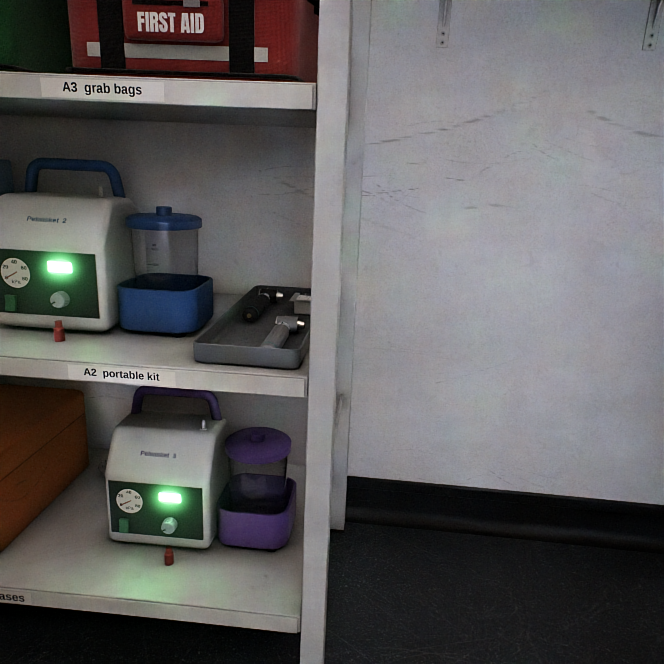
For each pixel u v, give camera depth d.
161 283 1.031
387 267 1.217
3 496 0.993
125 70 0.754
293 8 0.730
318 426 0.798
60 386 1.372
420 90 1.119
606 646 1.042
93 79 0.704
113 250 0.910
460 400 1.280
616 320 1.199
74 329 0.917
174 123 1.183
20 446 1.029
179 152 1.197
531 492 1.319
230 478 1.110
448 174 1.155
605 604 1.140
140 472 0.985
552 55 1.081
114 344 0.881
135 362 0.810
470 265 1.199
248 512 1.113
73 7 0.746
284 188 1.195
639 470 1.281
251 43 0.730
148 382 0.805
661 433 1.253
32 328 0.942
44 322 0.913
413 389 1.284
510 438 1.292
